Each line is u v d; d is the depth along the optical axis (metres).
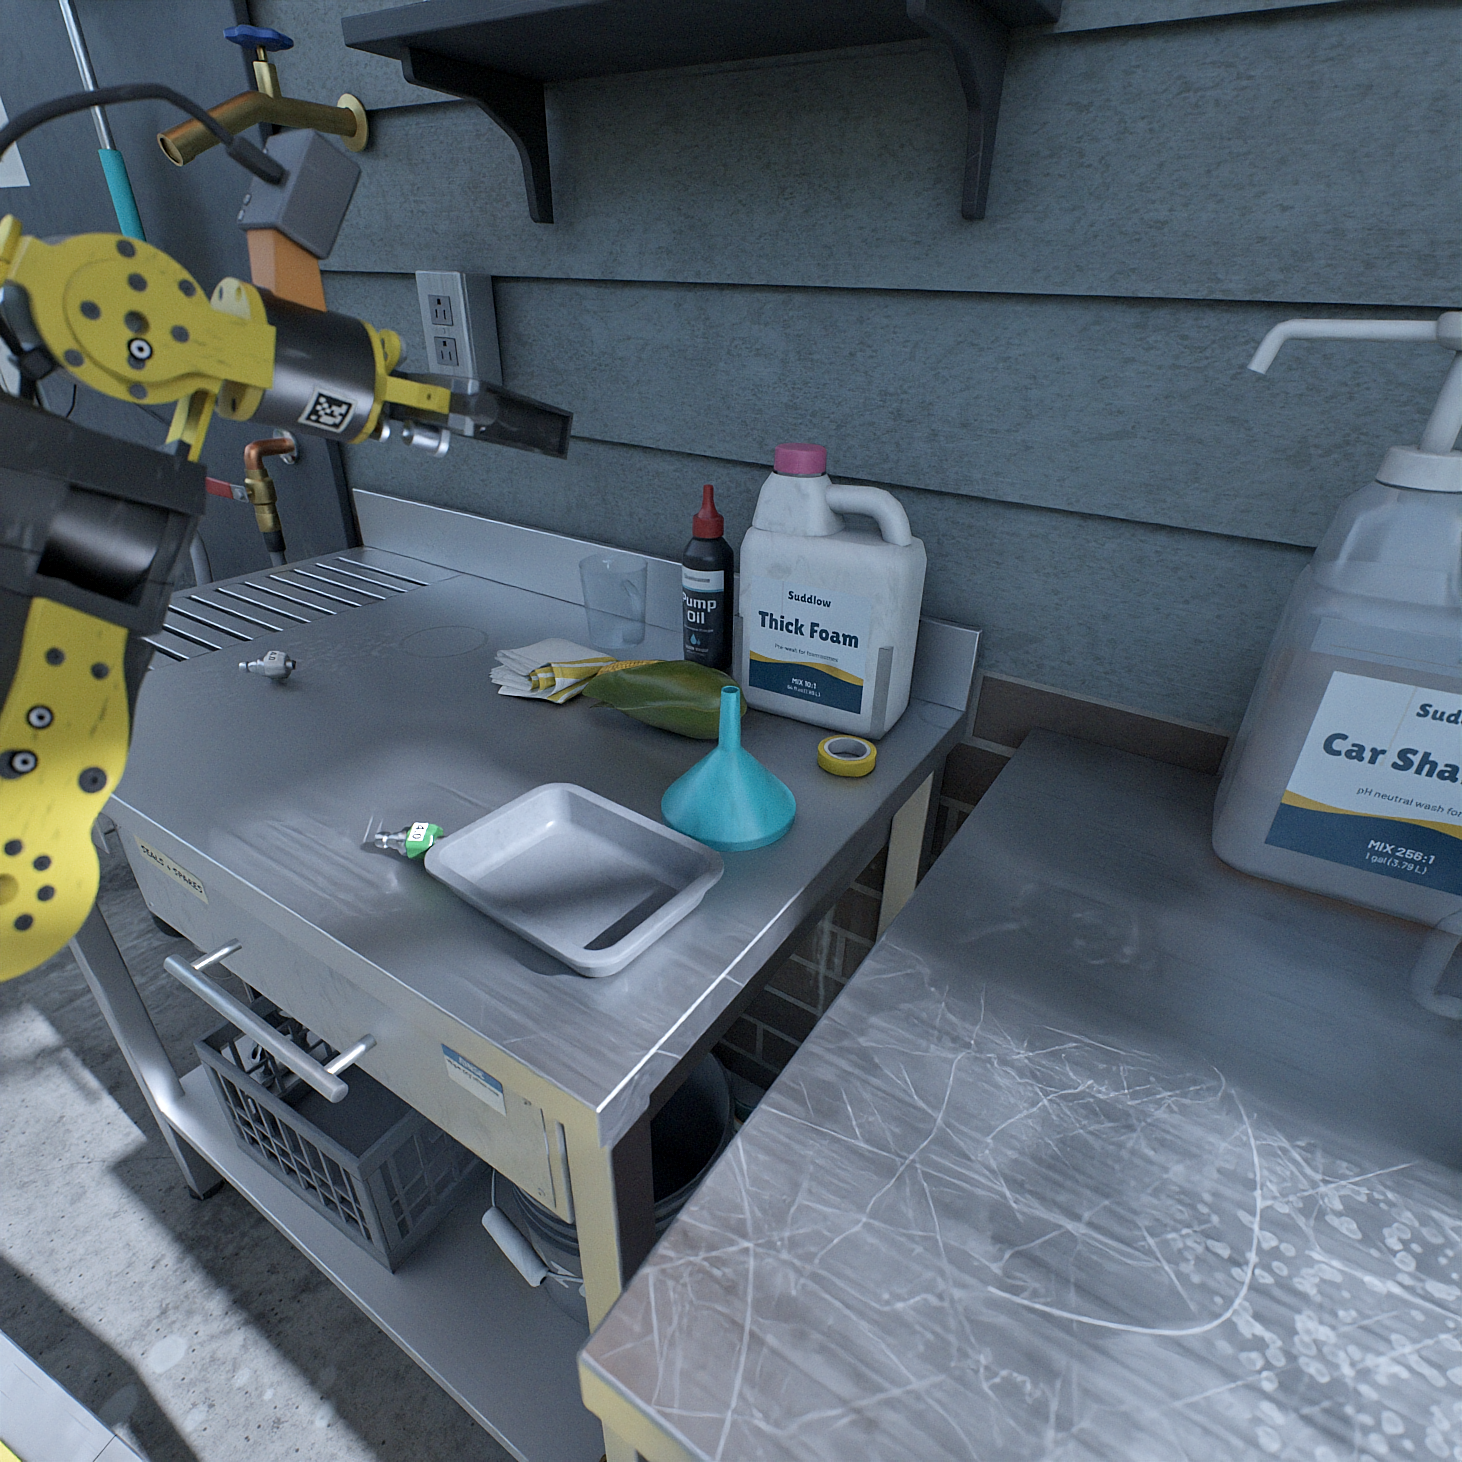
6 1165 1.243
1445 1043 0.437
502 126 0.738
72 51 1.078
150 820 0.579
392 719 0.719
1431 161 0.480
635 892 0.521
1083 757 0.696
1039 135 0.578
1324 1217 0.351
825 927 0.997
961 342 0.660
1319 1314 0.317
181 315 0.308
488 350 0.898
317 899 0.511
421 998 0.445
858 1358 0.300
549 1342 0.882
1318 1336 0.311
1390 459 0.461
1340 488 0.562
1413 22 0.466
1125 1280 0.326
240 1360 1.030
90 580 0.300
